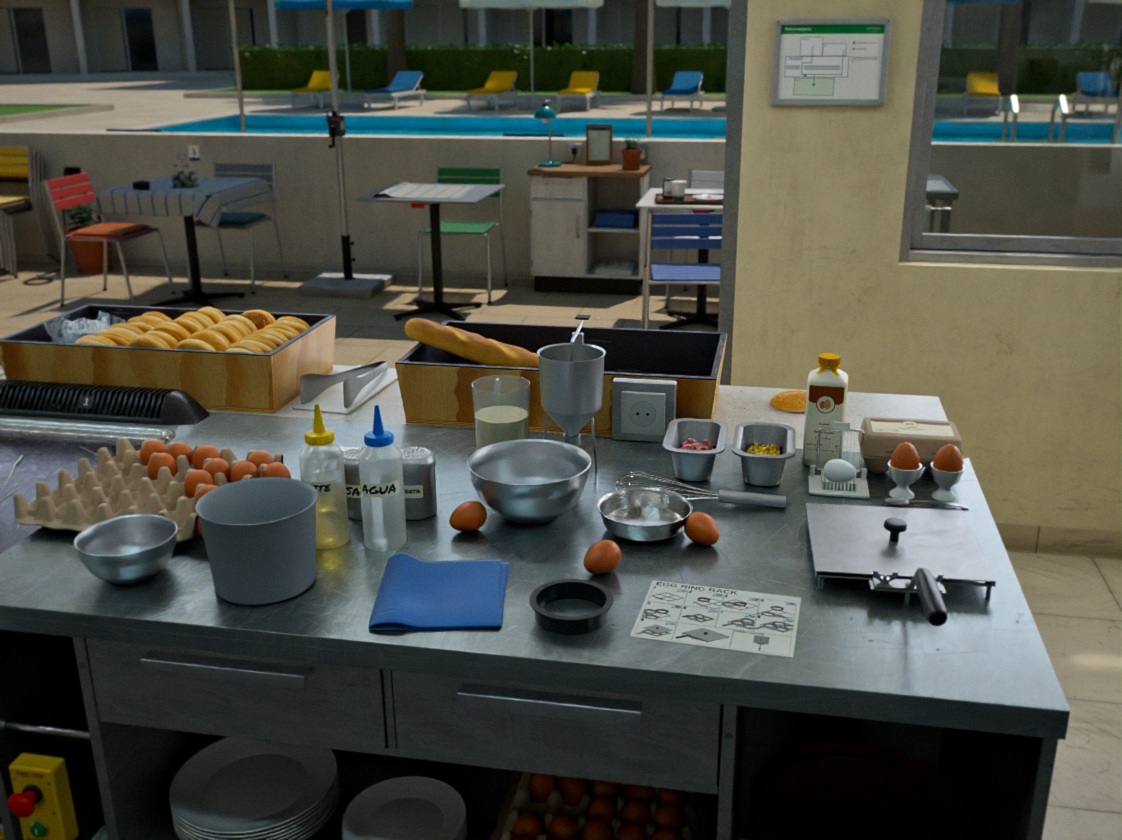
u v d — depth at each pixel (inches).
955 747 74.48
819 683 52.76
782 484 75.70
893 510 68.83
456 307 268.27
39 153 318.31
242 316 102.26
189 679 60.66
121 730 65.32
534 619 58.61
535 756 57.99
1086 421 137.51
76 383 91.83
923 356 138.68
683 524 67.29
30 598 61.06
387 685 58.48
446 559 65.28
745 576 63.06
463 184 268.87
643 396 82.02
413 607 59.07
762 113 132.78
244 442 83.94
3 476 80.38
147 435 86.96
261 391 91.93
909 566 61.69
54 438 87.81
